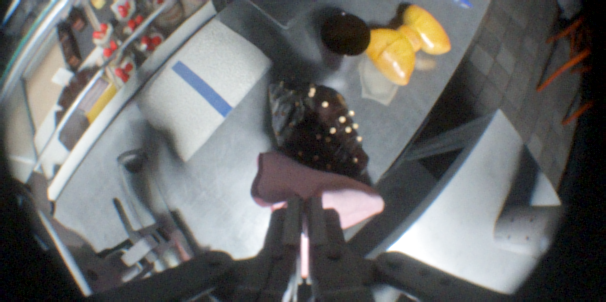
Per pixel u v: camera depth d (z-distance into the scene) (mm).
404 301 62
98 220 300
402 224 405
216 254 68
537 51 1230
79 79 509
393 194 837
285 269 65
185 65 364
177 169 328
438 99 1162
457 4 400
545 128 1062
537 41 1253
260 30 391
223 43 372
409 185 904
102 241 288
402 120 339
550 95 1124
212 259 65
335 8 400
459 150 1075
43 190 118
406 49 323
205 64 362
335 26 335
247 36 389
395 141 330
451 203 372
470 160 393
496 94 1152
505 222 319
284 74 367
